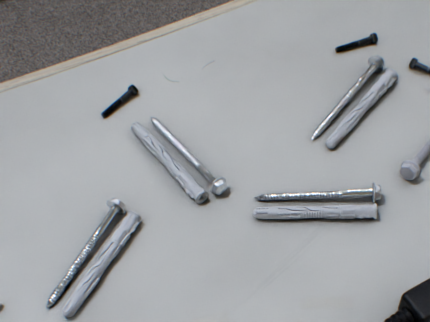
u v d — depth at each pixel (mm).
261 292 573
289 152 640
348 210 598
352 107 664
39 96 670
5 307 568
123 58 693
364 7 724
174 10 2006
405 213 609
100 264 576
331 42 702
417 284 576
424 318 534
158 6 2012
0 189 621
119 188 622
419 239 596
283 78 681
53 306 568
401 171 619
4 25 1974
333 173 629
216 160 636
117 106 661
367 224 604
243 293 573
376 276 580
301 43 702
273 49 698
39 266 585
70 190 621
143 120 657
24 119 657
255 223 605
